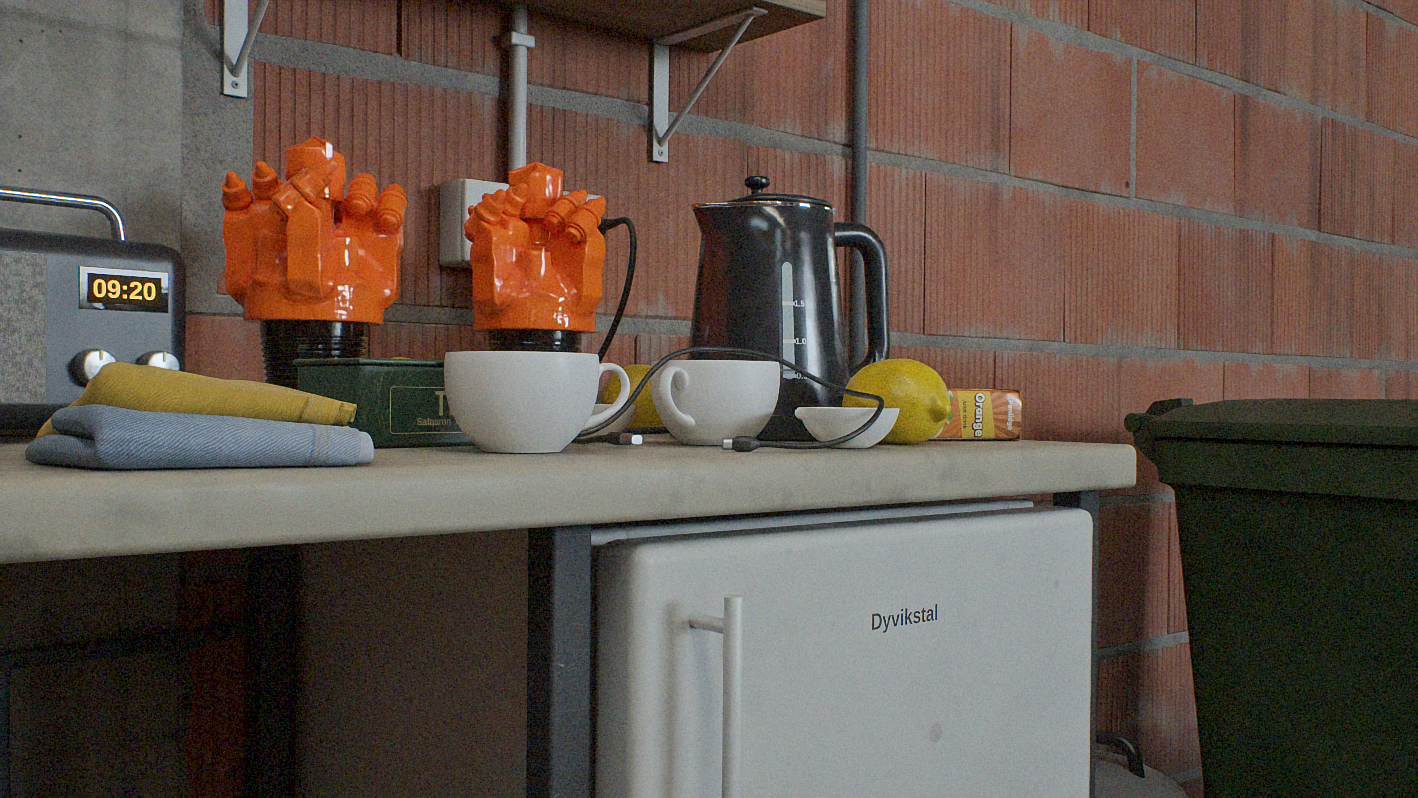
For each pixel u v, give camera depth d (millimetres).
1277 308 2491
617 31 1494
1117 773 1622
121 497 597
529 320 1124
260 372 1234
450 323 1366
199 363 1198
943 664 982
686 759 824
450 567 981
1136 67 2171
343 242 1031
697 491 816
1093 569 1152
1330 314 2632
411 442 920
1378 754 1604
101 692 1128
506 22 1400
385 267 1065
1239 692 1758
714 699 838
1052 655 1070
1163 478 1828
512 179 1175
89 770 1122
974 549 1004
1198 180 2302
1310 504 1661
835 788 910
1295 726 1693
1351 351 2696
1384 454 1565
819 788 900
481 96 1385
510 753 913
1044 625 1062
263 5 1153
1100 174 2109
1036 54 1997
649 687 805
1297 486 1660
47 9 1093
